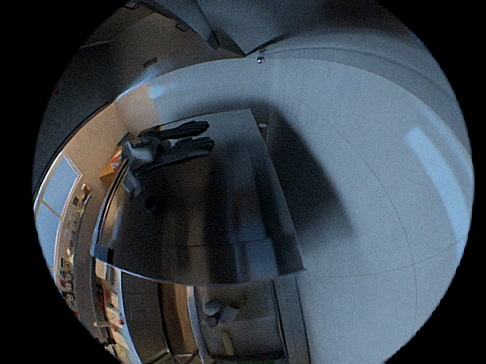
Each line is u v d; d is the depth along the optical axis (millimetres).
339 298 242
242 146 408
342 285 249
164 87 517
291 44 119
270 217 261
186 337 704
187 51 372
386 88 90
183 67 434
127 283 617
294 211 657
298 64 324
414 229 78
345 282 240
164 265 186
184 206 274
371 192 191
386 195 151
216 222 253
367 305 124
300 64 313
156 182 319
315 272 430
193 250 214
